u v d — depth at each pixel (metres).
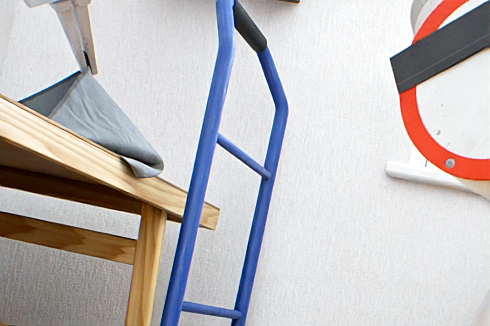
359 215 1.557
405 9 1.568
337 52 1.580
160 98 1.622
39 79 1.657
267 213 1.503
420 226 1.541
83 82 1.085
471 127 0.437
